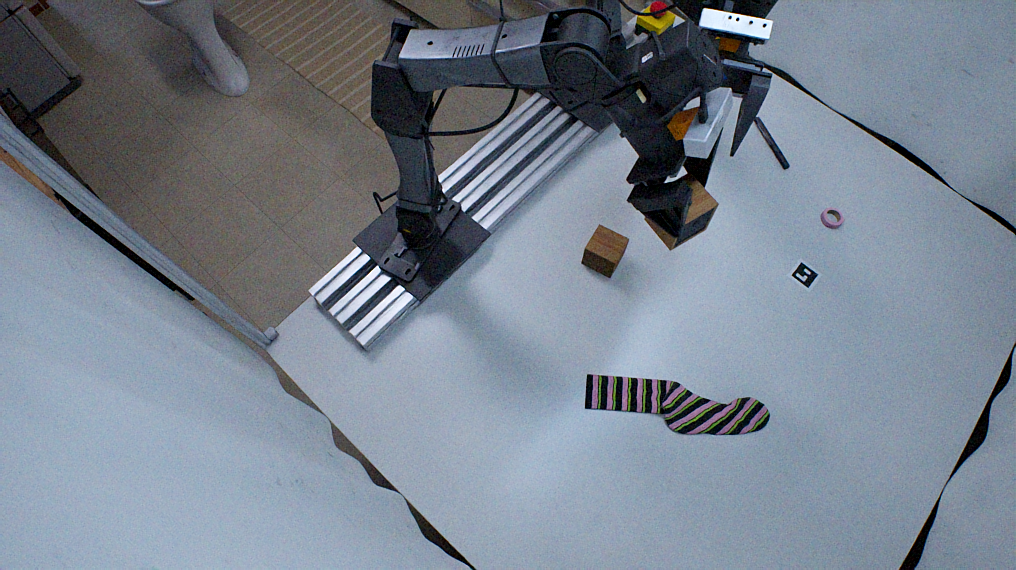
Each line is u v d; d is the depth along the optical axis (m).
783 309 1.039
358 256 1.048
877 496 0.901
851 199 1.138
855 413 0.958
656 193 0.637
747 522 0.889
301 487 0.475
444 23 2.278
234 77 2.256
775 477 0.917
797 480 0.914
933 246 1.093
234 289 1.950
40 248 0.377
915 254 1.085
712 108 0.579
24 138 0.469
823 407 0.964
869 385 0.978
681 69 0.536
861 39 1.075
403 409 0.968
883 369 0.990
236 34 2.468
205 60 2.165
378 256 1.036
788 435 0.945
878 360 0.997
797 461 0.927
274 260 1.995
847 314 1.034
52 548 0.151
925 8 0.944
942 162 1.142
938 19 0.945
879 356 1.000
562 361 1.002
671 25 1.299
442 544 1.617
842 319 1.030
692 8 0.758
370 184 2.122
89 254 0.543
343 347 1.014
